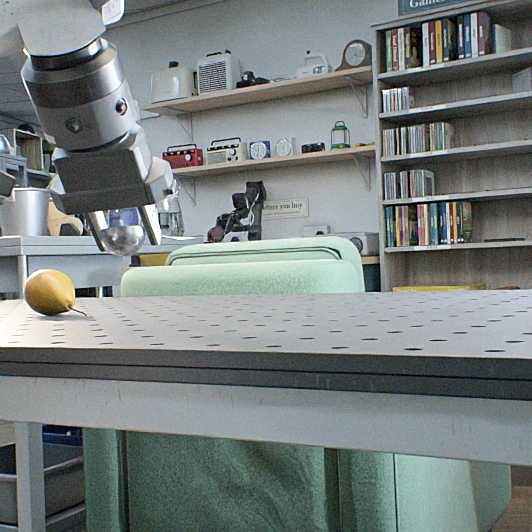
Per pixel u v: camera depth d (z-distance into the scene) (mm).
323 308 946
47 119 712
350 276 1517
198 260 1741
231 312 945
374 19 3978
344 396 508
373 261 3673
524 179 3599
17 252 1794
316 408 519
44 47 669
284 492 1495
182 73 4332
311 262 1475
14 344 656
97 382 612
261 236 4233
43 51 670
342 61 3890
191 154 4395
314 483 1463
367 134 4016
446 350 488
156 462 1647
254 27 4333
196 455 1595
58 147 729
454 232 3514
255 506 1530
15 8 645
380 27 3626
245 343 580
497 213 3664
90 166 754
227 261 1698
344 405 509
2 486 1914
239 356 534
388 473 1389
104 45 713
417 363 472
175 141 4630
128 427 598
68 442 2208
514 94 3338
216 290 1558
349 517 1425
